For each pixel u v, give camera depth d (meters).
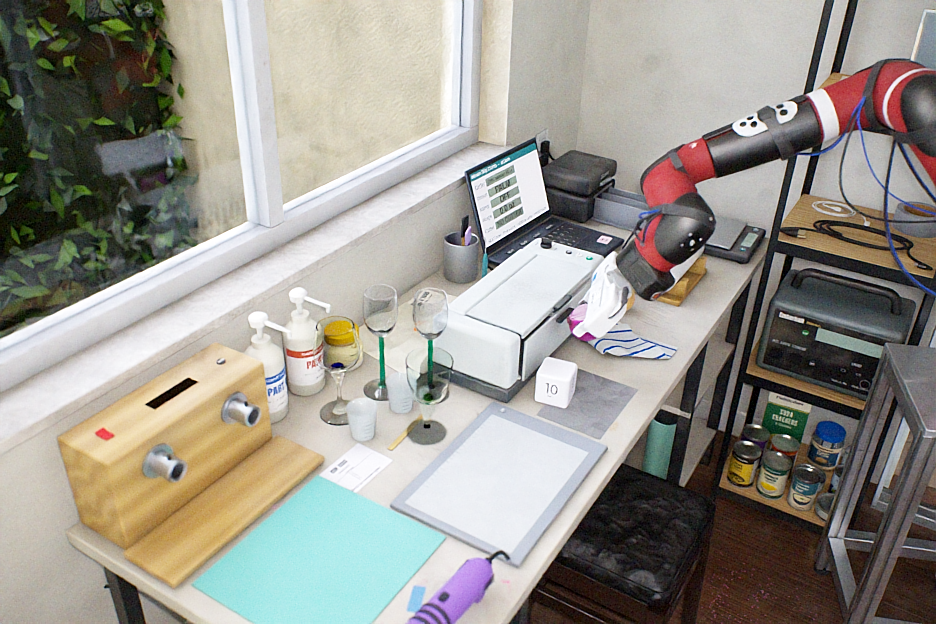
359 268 1.753
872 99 1.372
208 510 1.277
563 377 1.518
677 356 1.704
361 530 1.268
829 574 2.198
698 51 2.242
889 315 2.018
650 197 1.471
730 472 2.374
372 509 1.306
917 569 2.220
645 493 1.767
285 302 1.577
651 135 2.412
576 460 1.408
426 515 1.289
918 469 1.652
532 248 1.806
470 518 1.286
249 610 1.137
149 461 1.191
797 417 2.385
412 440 1.456
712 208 2.408
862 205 2.187
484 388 1.559
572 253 1.791
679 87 2.310
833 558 2.065
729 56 2.205
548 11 2.143
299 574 1.192
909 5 1.944
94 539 1.242
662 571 1.599
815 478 2.268
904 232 2.026
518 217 2.119
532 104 2.218
